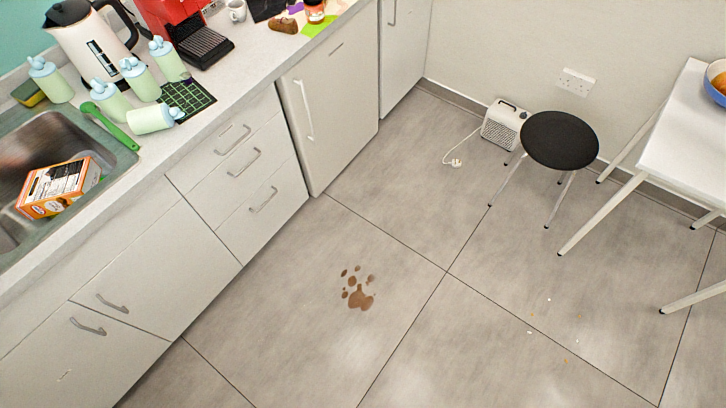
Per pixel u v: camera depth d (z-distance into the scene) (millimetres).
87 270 1041
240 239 1582
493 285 1740
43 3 1130
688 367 1542
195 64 1190
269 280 1790
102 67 1103
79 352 1170
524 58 1833
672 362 1554
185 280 1420
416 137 2192
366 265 1810
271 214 1682
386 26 1666
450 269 1786
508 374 1552
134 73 1059
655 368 1544
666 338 1600
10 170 1141
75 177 1119
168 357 1632
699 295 1440
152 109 1036
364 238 1882
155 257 1229
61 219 946
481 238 1860
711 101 1278
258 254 1859
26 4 1100
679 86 1318
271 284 1780
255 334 1668
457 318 1672
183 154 1075
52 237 924
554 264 1780
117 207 987
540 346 1602
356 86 1708
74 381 1216
